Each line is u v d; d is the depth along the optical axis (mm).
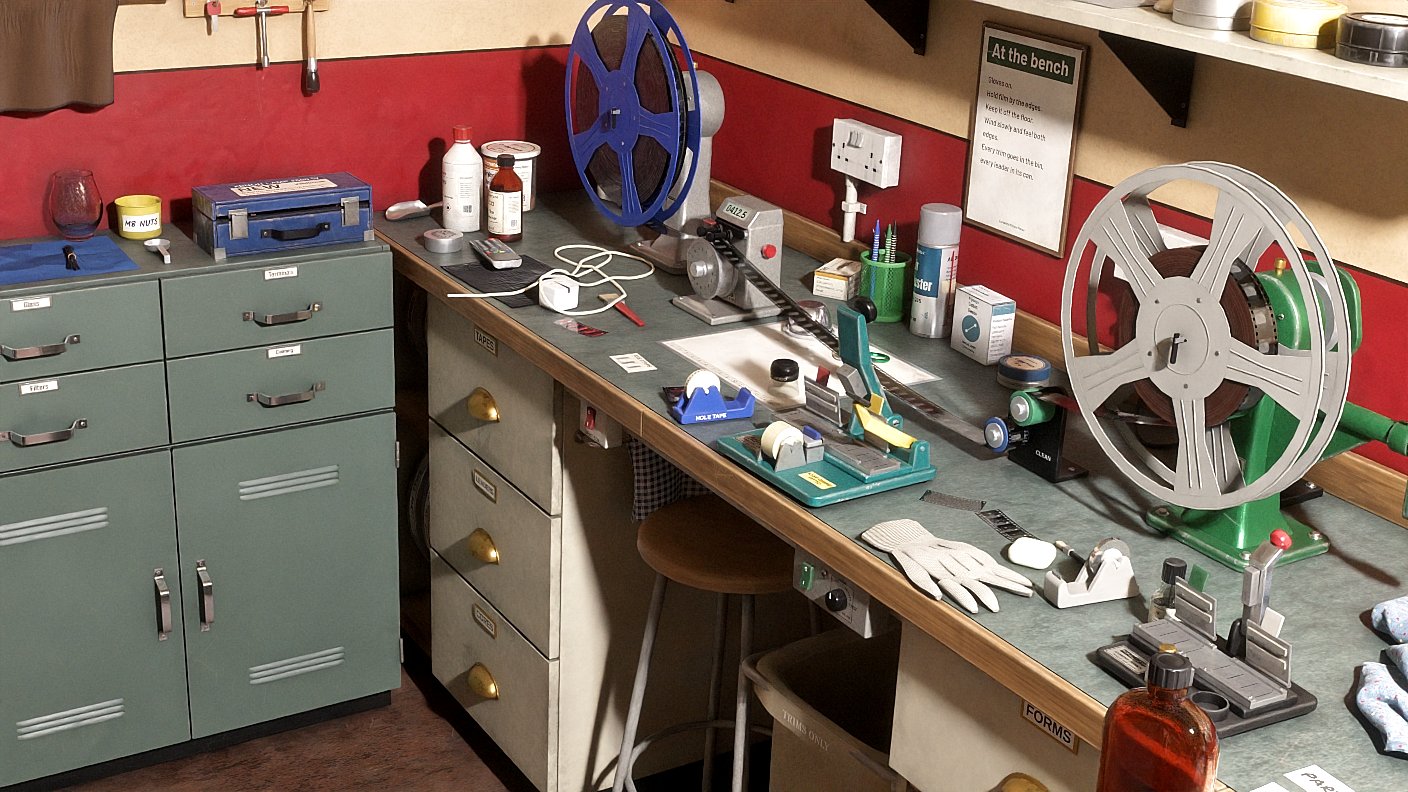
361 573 3184
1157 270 1953
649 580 2895
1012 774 1866
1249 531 2044
